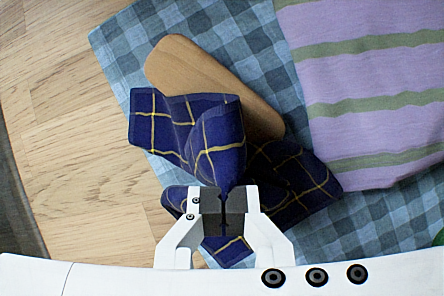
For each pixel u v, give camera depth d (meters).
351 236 0.231
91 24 0.227
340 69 0.186
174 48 0.187
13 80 0.246
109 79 0.233
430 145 0.182
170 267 0.115
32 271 0.102
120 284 0.101
